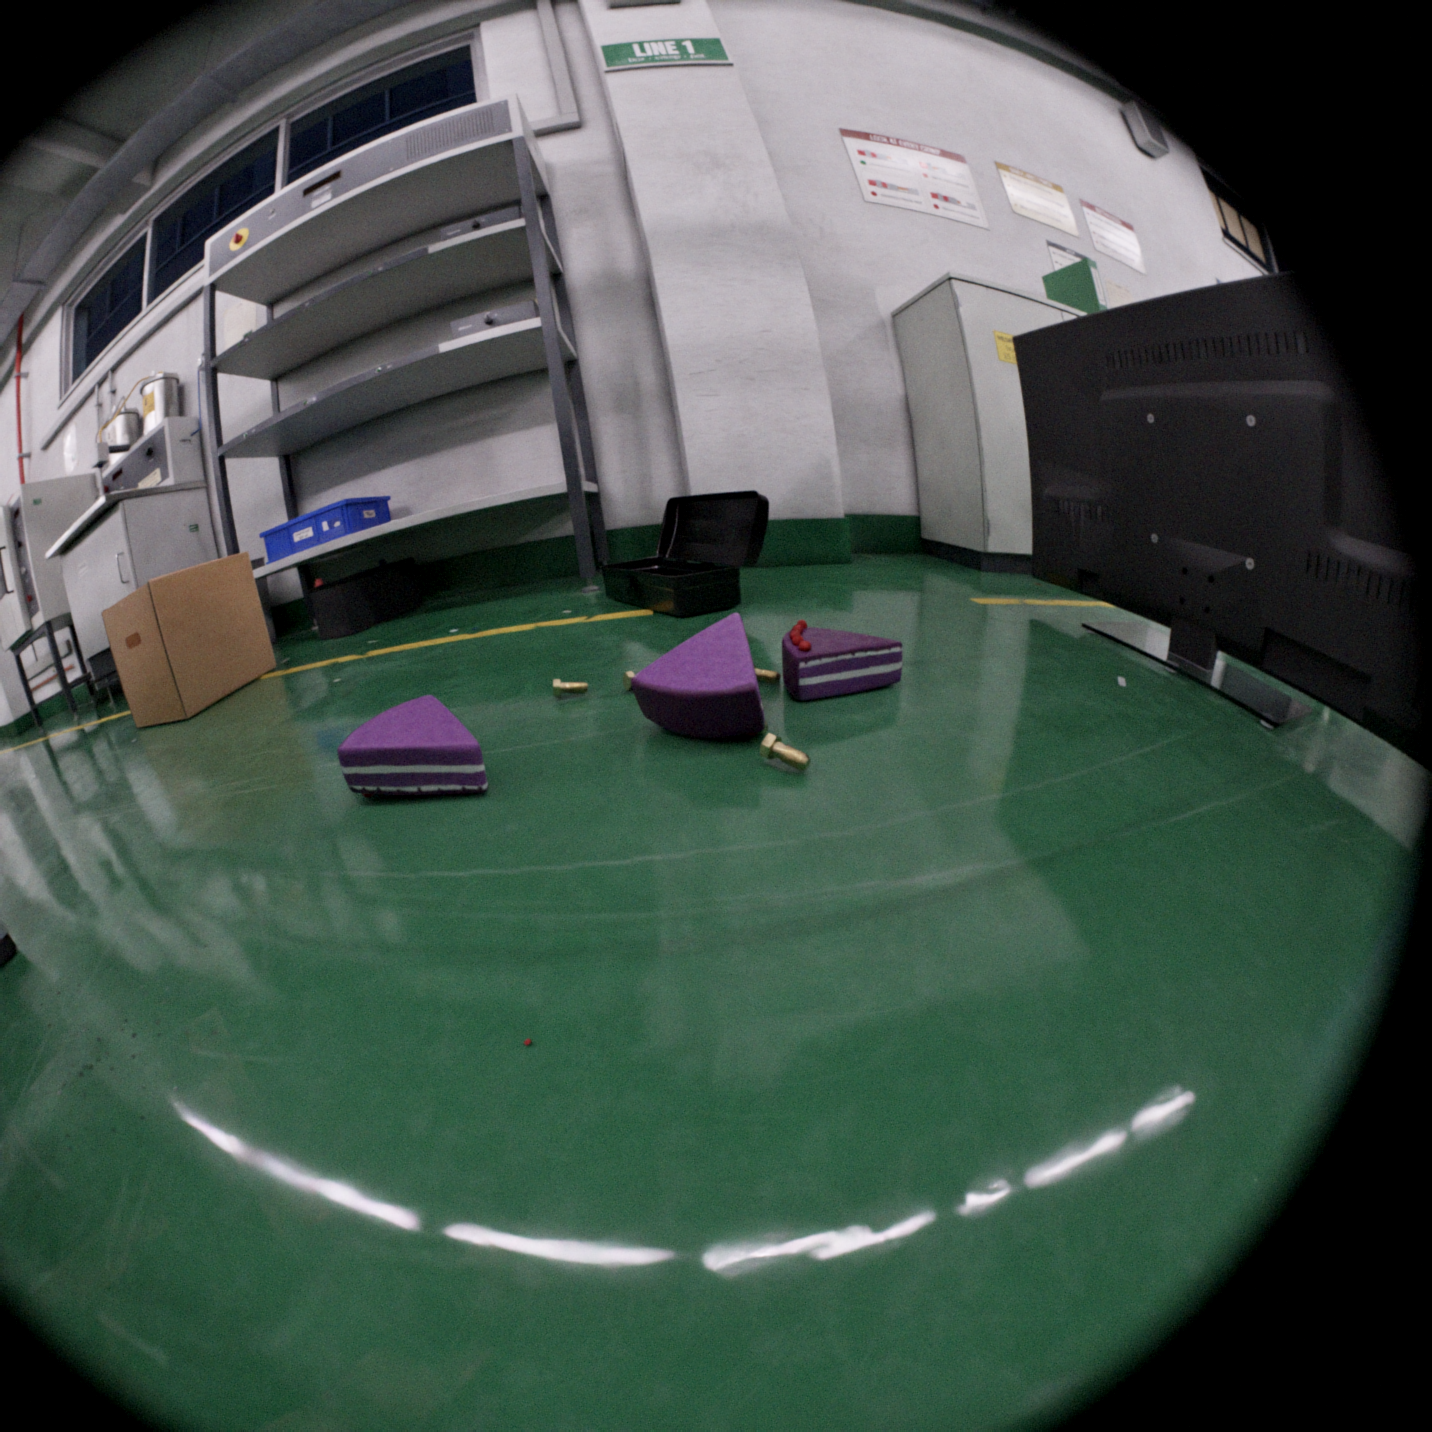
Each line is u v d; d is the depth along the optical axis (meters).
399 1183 0.135
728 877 0.293
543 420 1.497
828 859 0.289
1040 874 0.222
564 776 0.436
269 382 1.435
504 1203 0.130
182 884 0.336
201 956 0.256
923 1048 0.159
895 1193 0.106
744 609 0.910
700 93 0.644
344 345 1.337
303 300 1.234
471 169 0.818
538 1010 0.223
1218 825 0.176
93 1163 0.093
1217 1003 0.089
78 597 1.351
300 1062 0.189
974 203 0.790
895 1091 0.146
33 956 0.223
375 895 0.316
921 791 0.329
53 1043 0.152
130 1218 0.077
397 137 0.670
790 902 0.264
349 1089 0.178
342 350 1.347
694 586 0.874
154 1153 0.116
